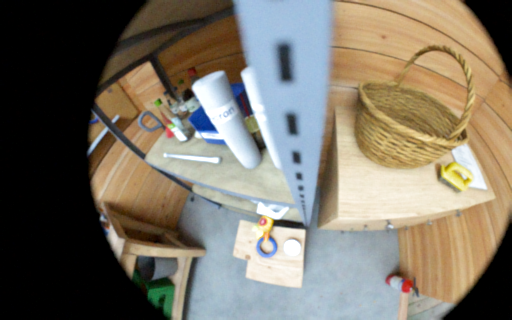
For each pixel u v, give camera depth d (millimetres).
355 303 558
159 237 613
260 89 61
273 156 285
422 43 237
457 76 258
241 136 247
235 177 317
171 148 395
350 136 399
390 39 268
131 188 482
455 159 314
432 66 281
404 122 420
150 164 368
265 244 564
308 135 85
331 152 618
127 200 424
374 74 379
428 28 191
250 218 1063
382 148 267
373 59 338
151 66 340
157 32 121
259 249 526
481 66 167
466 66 96
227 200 673
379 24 242
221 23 267
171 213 881
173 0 64
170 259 475
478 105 288
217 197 681
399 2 168
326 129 640
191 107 444
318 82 55
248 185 304
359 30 273
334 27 281
